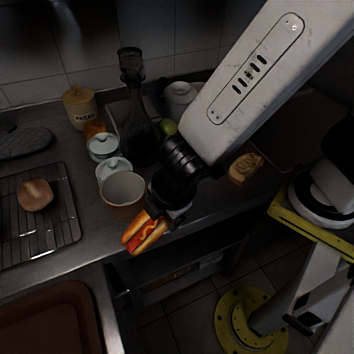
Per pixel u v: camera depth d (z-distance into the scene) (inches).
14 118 32.82
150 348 45.64
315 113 36.63
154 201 14.25
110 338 17.68
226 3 34.63
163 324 48.24
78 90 31.35
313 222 17.92
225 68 9.21
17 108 32.09
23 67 29.77
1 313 17.80
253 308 46.56
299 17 7.58
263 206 31.65
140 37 33.00
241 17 37.08
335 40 7.47
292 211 18.71
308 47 7.59
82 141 31.54
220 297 51.79
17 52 28.45
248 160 27.58
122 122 32.50
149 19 31.88
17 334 17.61
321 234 17.54
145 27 32.37
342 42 8.08
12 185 26.59
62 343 17.32
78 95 30.56
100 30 30.42
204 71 40.24
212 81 9.59
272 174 28.55
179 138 11.24
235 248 43.73
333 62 37.94
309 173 19.65
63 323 18.12
